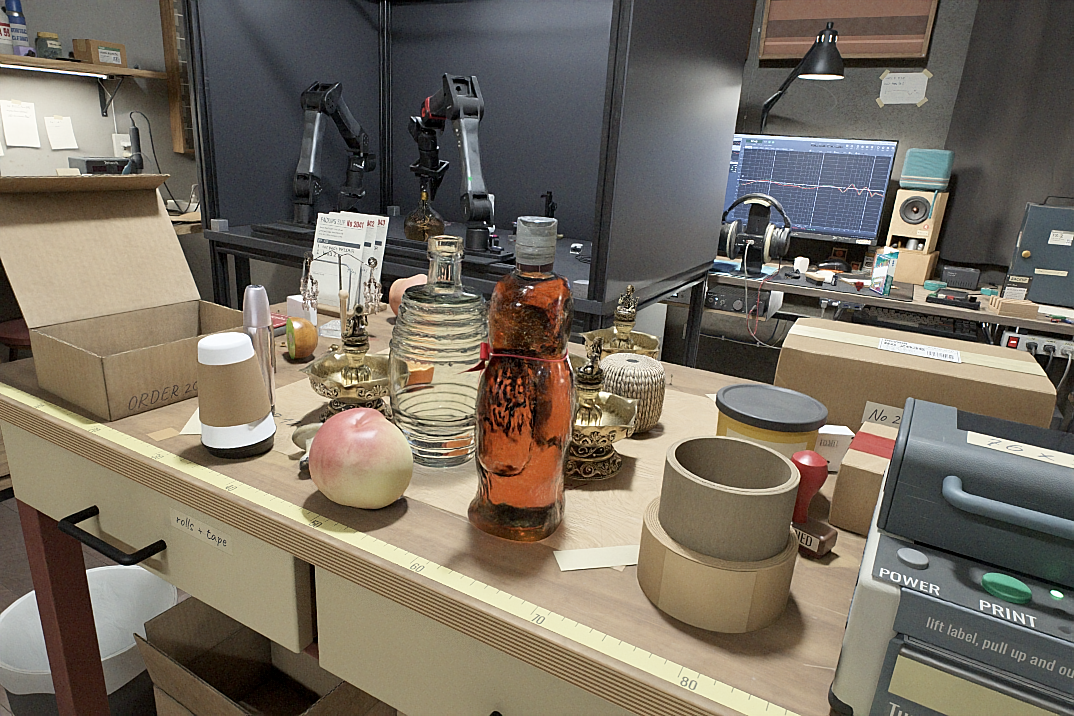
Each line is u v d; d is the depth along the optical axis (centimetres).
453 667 48.8
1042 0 221.3
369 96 271.8
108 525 69.4
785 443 56.8
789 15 258.3
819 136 245.9
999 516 33.4
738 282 233.8
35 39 237.9
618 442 70.4
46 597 86.3
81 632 89.9
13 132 237.5
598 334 90.1
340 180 268.1
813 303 285.2
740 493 41.5
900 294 220.2
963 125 243.1
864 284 228.8
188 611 95.4
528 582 47.4
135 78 269.9
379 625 51.8
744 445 48.8
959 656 33.6
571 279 177.1
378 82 274.4
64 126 251.2
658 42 148.3
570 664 41.7
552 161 247.3
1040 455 36.0
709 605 43.1
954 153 233.5
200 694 82.7
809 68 207.5
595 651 41.4
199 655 97.5
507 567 48.9
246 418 61.0
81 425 66.9
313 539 51.3
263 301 66.9
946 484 35.5
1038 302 222.7
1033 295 220.1
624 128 142.6
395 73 273.9
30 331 73.1
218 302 230.1
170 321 86.4
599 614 44.6
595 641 42.1
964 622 32.7
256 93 228.6
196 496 57.8
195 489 57.6
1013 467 35.2
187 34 203.6
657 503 49.4
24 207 75.8
